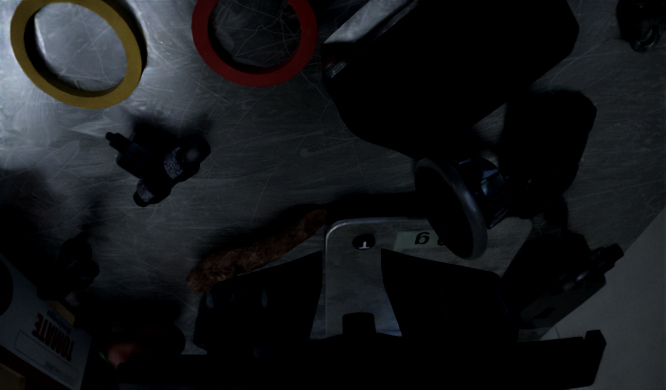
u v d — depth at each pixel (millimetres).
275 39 207
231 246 336
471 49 184
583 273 325
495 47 184
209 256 337
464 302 136
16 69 201
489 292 141
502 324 129
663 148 289
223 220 316
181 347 414
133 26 191
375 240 320
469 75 195
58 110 225
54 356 361
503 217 265
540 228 358
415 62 188
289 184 291
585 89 244
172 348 405
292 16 199
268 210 311
